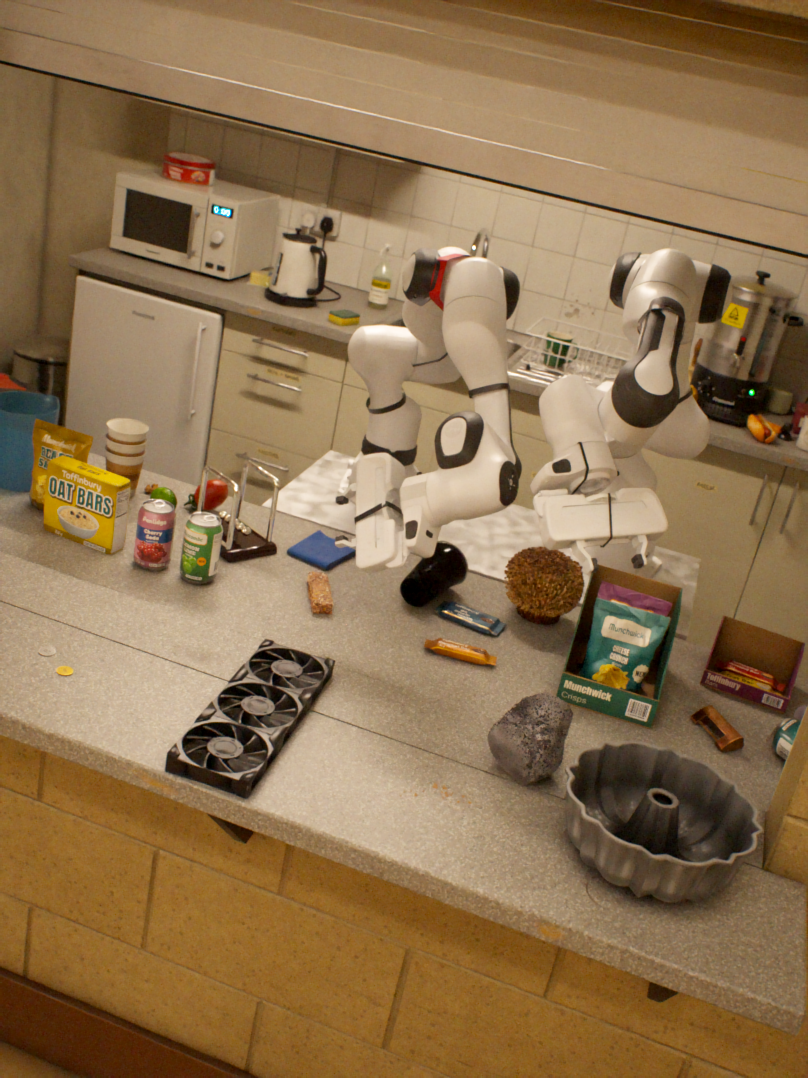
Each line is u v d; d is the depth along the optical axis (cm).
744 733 196.1
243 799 155.1
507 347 413.8
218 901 196.1
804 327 397.4
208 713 166.4
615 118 151.8
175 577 207.3
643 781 169.2
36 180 458.3
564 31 150.2
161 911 200.9
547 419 183.4
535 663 204.1
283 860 189.0
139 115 445.1
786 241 150.2
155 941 203.7
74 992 214.1
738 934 149.7
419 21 155.2
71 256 403.5
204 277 411.8
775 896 158.2
